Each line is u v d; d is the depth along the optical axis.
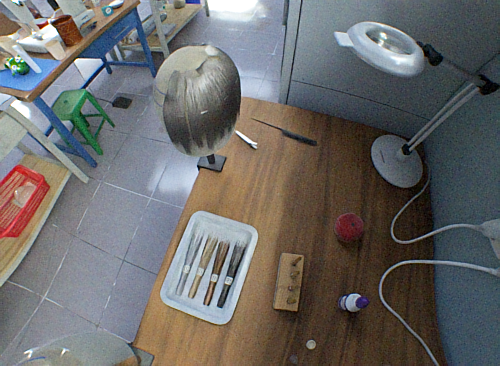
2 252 1.097
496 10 0.418
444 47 0.485
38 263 1.231
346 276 0.518
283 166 0.671
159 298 0.499
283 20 0.910
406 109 0.696
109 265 1.253
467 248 0.435
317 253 0.550
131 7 1.390
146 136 1.719
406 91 0.639
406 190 0.626
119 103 1.855
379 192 0.625
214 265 0.529
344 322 0.463
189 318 0.478
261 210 0.608
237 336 0.458
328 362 0.420
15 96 0.924
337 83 0.717
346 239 0.531
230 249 0.556
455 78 0.537
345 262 0.535
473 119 0.493
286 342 0.449
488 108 0.460
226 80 0.392
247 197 0.626
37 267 1.218
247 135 0.726
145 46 1.752
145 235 1.352
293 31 0.611
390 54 0.310
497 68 0.466
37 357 0.219
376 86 0.671
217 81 0.376
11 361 1.001
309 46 0.636
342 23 0.540
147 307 0.487
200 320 0.476
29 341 1.032
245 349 0.443
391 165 0.636
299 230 0.580
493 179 0.414
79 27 1.245
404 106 0.690
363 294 0.493
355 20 0.519
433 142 0.665
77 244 1.307
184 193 1.488
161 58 2.224
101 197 1.474
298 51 0.663
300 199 0.621
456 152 0.537
